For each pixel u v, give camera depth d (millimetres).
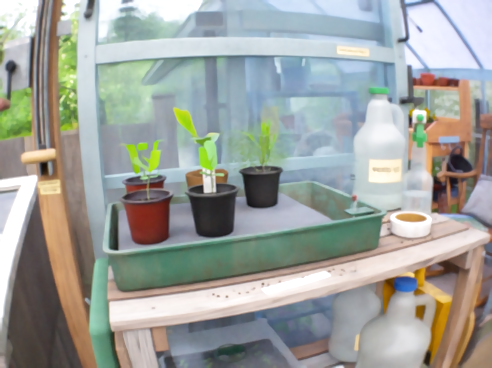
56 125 743
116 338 459
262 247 539
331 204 762
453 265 703
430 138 2063
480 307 1625
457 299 644
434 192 2162
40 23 661
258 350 891
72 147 1437
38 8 660
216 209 542
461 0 1590
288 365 804
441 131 2084
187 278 517
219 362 846
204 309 455
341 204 725
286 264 559
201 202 540
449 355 664
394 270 535
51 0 645
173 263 505
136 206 513
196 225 563
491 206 1719
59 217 777
